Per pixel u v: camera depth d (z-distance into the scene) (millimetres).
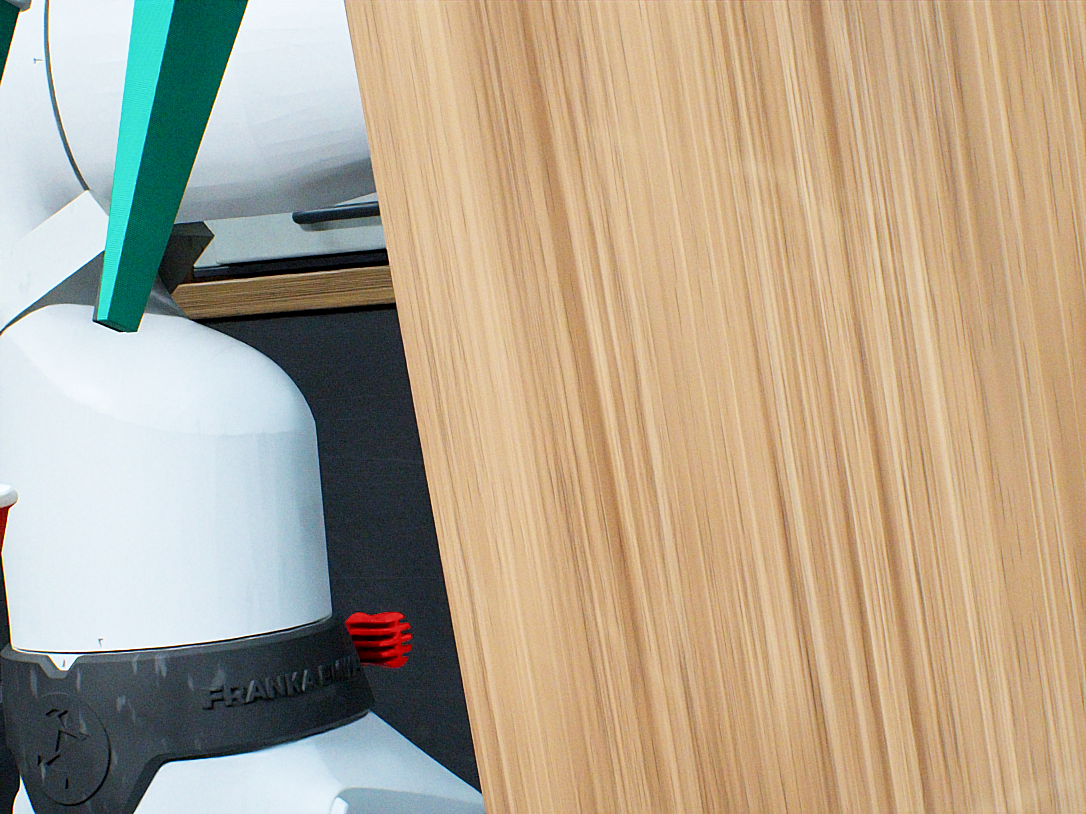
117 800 891
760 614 498
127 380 892
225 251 2265
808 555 489
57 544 897
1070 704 467
